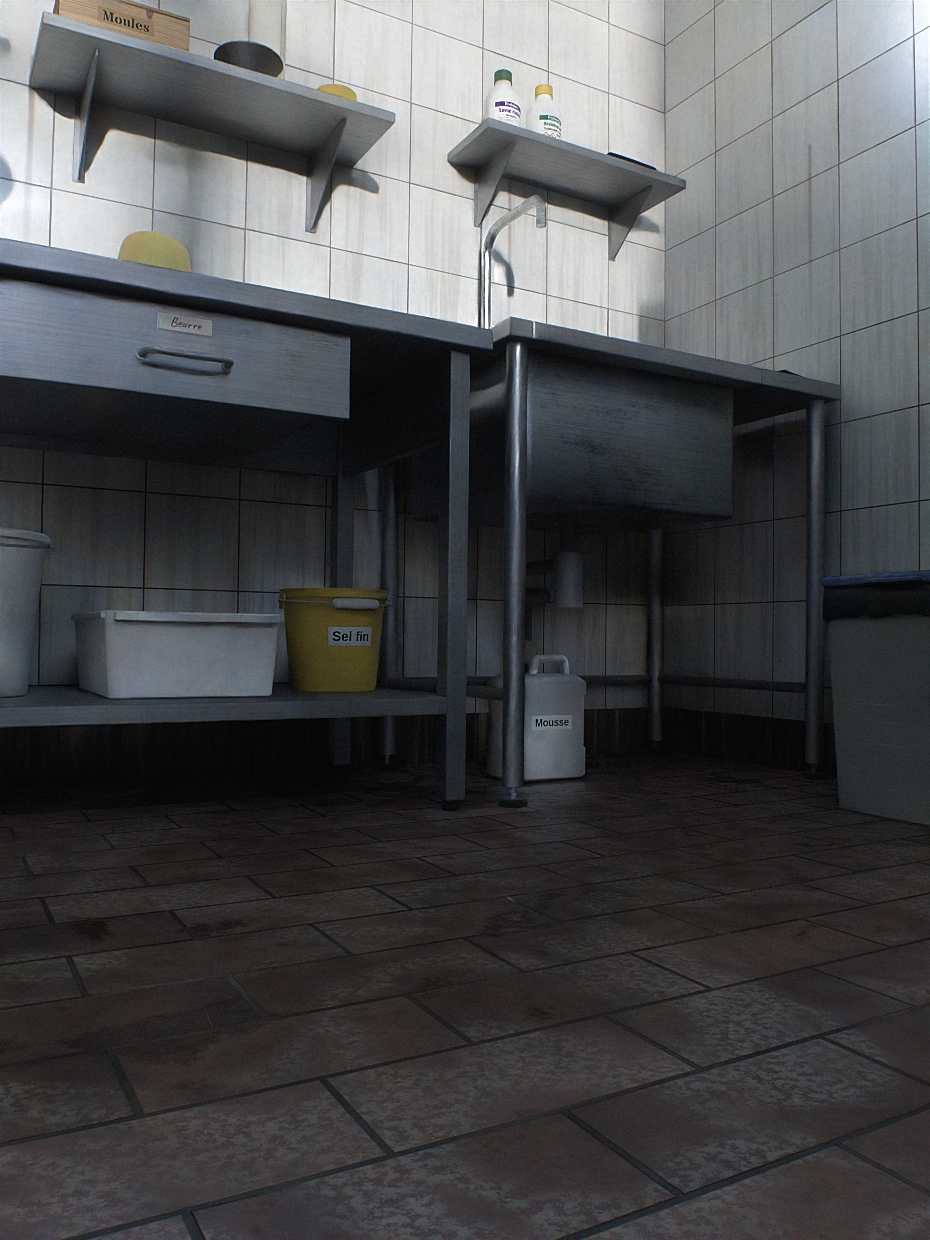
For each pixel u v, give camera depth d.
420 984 0.844
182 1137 0.577
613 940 0.975
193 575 2.065
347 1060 0.689
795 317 2.307
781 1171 0.546
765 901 1.126
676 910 1.086
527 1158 0.559
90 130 1.970
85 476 1.960
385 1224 0.493
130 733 1.998
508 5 2.476
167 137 2.047
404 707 1.653
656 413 1.969
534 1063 0.687
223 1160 0.552
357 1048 0.709
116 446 1.929
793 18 2.321
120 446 1.933
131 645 1.526
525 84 2.498
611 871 1.268
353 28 2.261
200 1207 0.505
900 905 1.110
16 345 1.363
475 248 2.418
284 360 1.558
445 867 1.281
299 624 1.813
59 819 1.573
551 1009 0.790
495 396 1.867
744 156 2.460
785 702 2.314
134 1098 0.625
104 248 1.982
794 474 2.303
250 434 1.806
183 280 1.446
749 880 1.225
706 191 2.580
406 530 2.315
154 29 1.834
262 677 1.634
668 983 0.852
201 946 0.939
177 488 2.051
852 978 0.866
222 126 2.064
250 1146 0.568
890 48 2.081
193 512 2.067
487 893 1.152
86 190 1.965
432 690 2.028
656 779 2.119
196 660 1.578
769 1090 0.647
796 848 1.418
